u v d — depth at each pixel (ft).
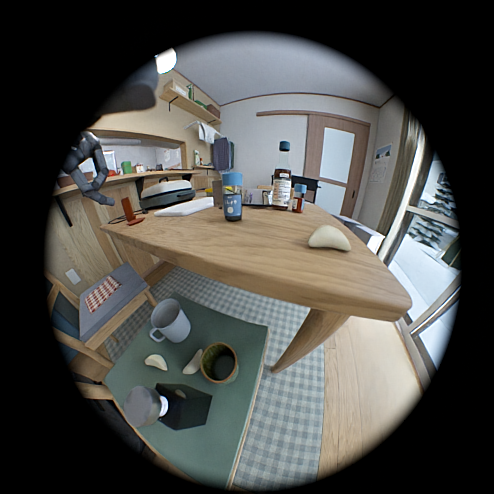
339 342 1.991
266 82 2.604
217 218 0.809
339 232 0.443
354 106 2.343
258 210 1.058
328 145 3.909
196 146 4.183
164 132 2.547
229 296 3.144
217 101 3.787
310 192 5.504
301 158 4.839
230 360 0.758
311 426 0.889
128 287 1.254
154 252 0.525
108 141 1.382
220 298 3.070
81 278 1.348
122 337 1.662
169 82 1.431
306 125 3.805
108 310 0.878
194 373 0.662
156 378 0.554
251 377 0.685
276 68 1.847
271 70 1.963
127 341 1.640
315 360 1.772
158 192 1.515
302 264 0.372
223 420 0.434
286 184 0.957
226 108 4.243
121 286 1.242
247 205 1.253
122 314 1.060
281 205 1.065
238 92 3.260
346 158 3.868
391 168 2.283
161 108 1.964
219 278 0.406
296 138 4.351
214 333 0.965
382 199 3.062
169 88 1.484
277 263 0.373
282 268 0.353
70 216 0.928
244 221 0.741
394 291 0.247
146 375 0.543
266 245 0.472
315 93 2.686
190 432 0.338
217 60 1.467
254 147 5.267
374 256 0.448
